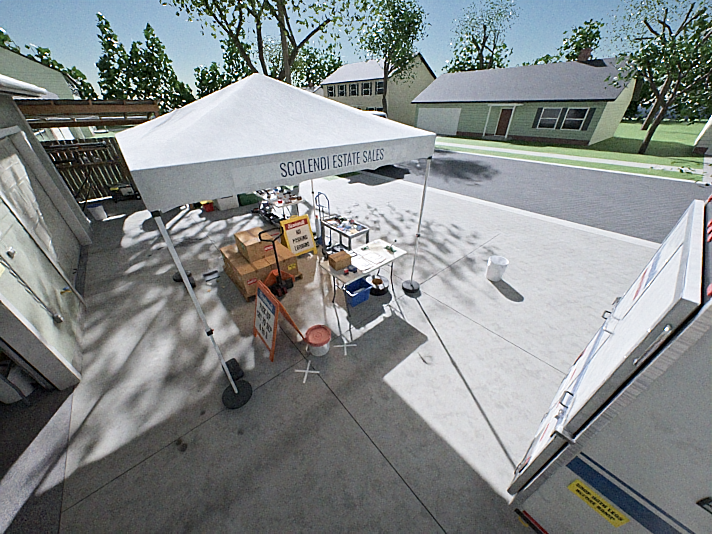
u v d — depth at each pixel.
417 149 2.923
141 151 1.794
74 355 3.029
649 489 1.046
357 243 5.719
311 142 2.175
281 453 2.282
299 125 2.389
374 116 2.956
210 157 1.685
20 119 4.928
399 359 3.112
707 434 0.854
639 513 1.108
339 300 4.059
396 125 2.934
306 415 2.559
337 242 5.778
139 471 2.177
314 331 3.195
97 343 3.359
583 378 1.566
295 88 2.880
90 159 8.065
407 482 2.100
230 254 4.365
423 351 3.210
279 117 2.398
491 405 2.630
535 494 1.526
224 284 4.446
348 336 3.427
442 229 6.320
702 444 0.872
